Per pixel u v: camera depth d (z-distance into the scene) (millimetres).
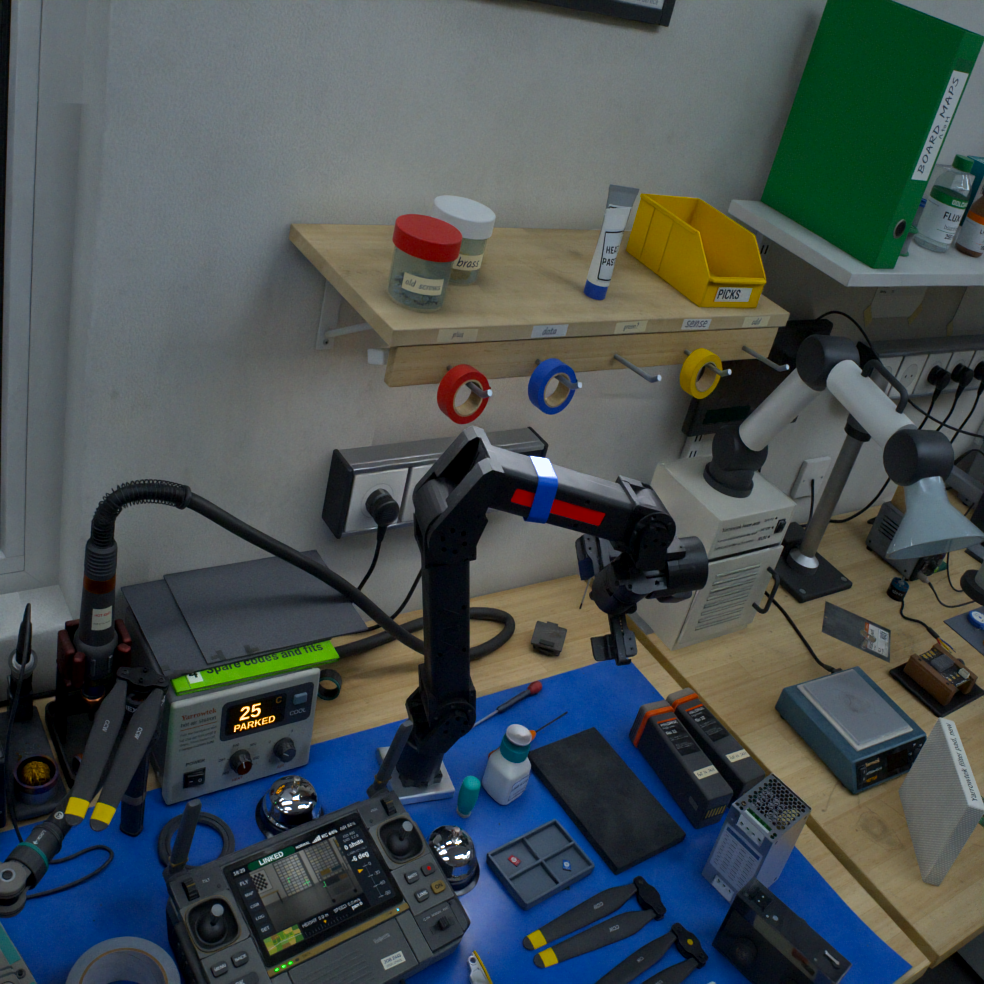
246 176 1155
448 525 1146
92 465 1229
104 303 1138
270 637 1317
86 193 1109
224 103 1100
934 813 1477
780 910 1240
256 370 1290
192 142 1102
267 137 1145
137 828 1205
